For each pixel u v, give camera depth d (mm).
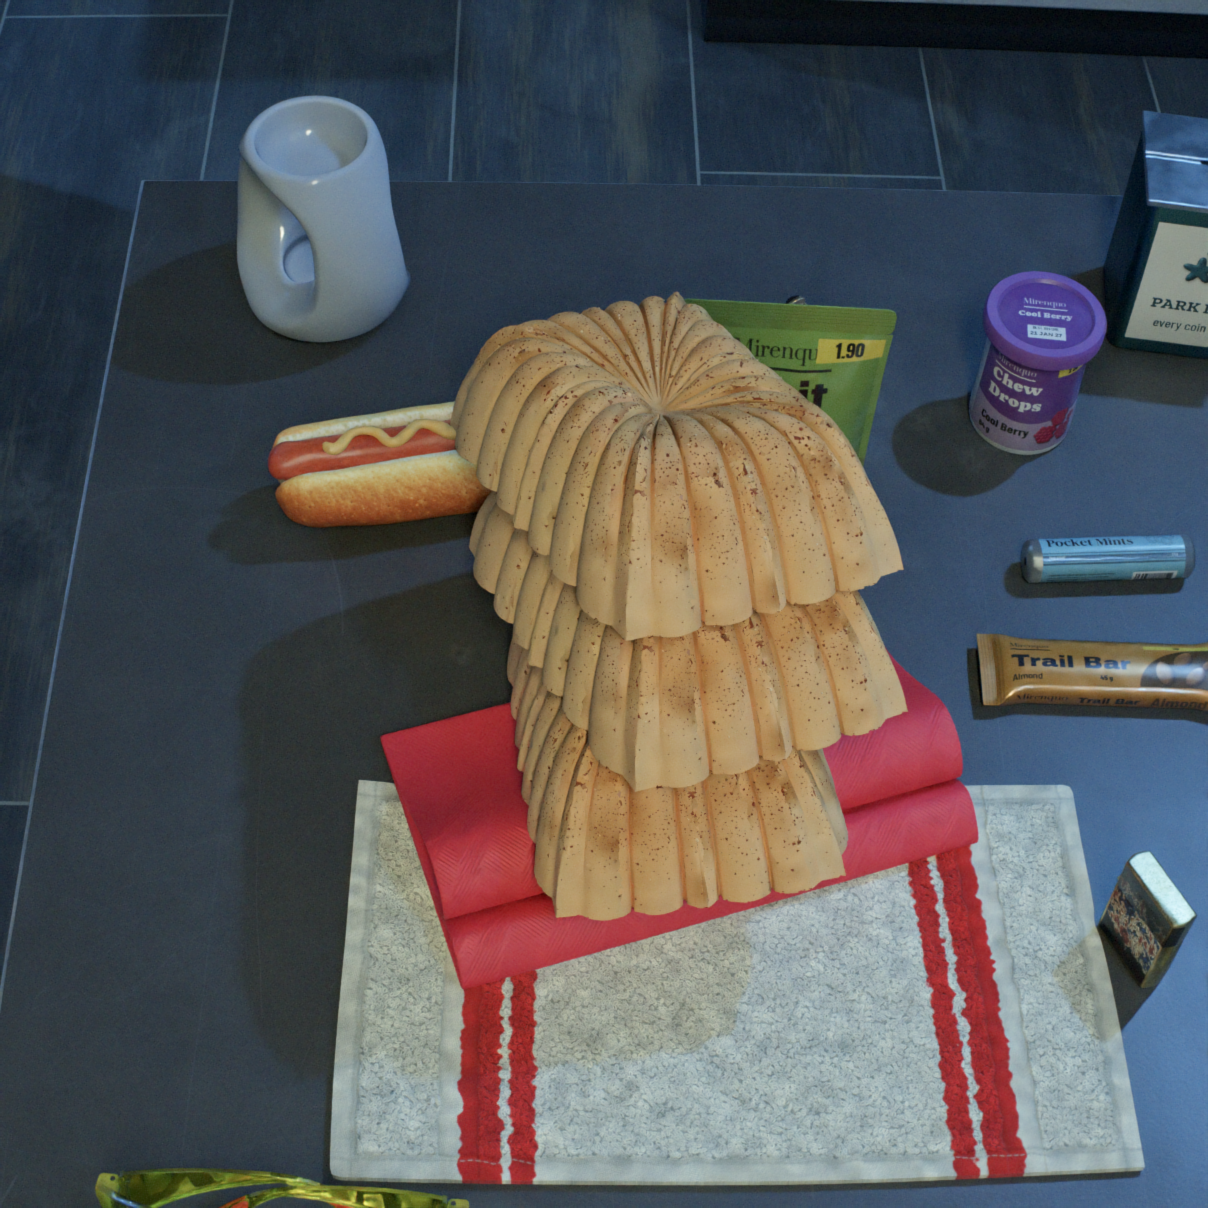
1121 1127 867
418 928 915
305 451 1018
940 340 1144
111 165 2566
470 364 1122
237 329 1133
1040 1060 885
